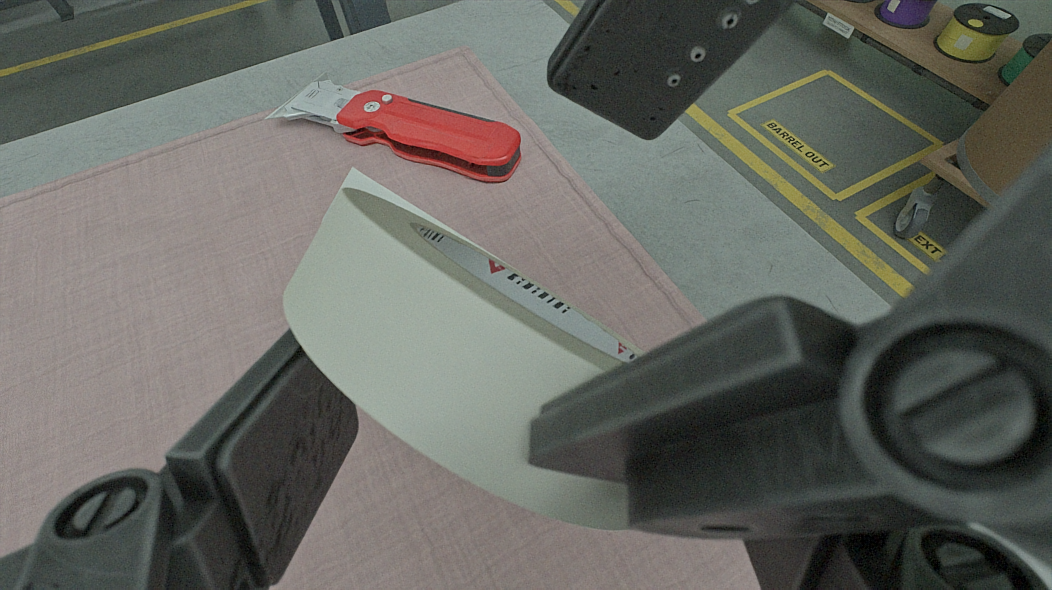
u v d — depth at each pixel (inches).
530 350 2.77
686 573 7.19
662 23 3.60
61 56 77.32
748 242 10.52
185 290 10.36
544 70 14.21
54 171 12.71
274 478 3.01
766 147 59.49
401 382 2.88
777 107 63.43
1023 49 52.42
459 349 2.81
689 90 4.05
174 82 72.18
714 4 3.47
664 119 4.31
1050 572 7.07
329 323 3.15
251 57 74.93
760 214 10.93
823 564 2.49
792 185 55.93
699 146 12.20
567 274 10.18
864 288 9.78
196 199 11.83
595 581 7.14
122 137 13.35
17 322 10.04
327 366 3.08
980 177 42.42
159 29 80.55
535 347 2.77
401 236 3.27
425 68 14.43
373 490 7.99
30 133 67.03
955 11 55.98
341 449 3.96
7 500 8.18
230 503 2.68
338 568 7.40
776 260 10.23
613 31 3.68
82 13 84.59
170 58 75.73
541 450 2.28
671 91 4.07
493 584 7.20
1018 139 39.05
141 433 8.72
